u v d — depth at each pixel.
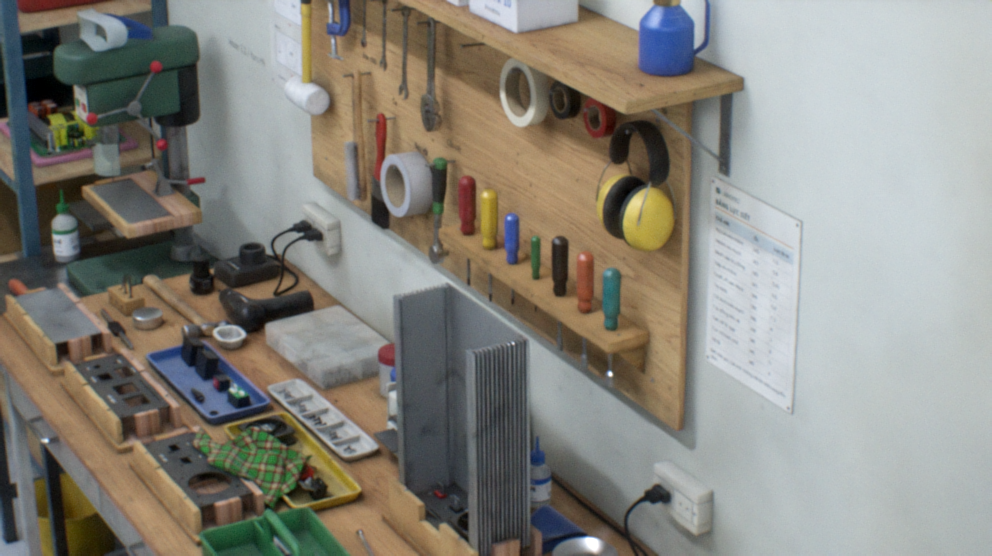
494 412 3.137
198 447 3.568
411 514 3.353
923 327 2.631
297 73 4.261
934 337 2.615
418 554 3.345
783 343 2.910
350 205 4.160
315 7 4.051
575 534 3.391
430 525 3.320
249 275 4.368
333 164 4.120
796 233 2.833
